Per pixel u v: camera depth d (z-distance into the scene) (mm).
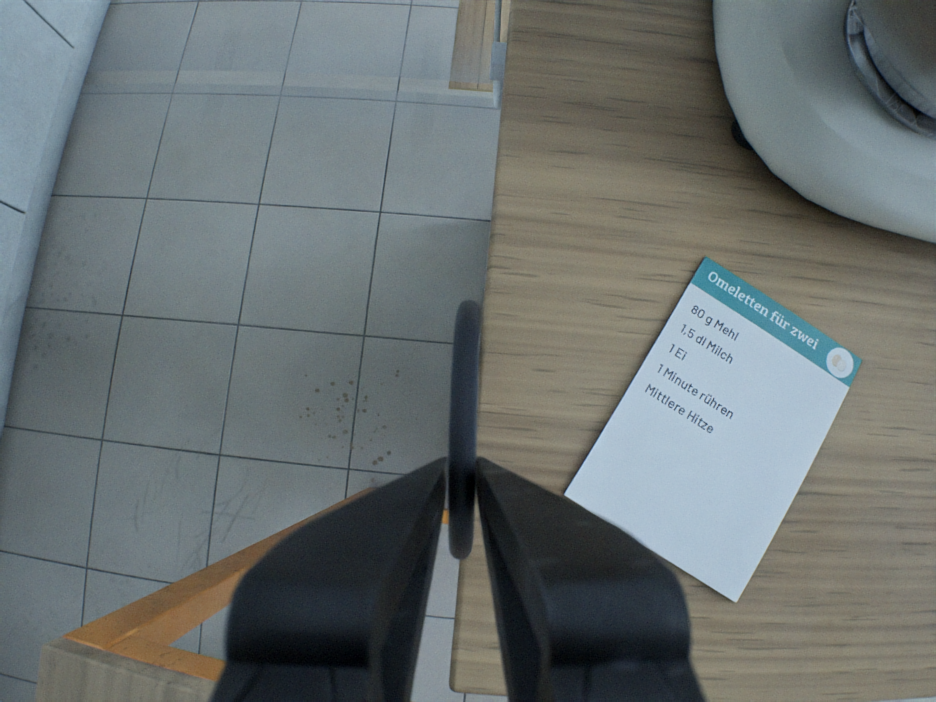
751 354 271
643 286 277
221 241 1224
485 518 124
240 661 64
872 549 258
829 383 269
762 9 265
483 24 1313
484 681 248
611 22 300
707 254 280
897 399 269
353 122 1270
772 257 280
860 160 252
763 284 278
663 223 282
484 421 266
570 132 289
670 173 286
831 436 266
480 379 270
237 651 63
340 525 88
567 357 271
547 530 88
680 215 283
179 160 1254
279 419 1166
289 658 64
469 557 257
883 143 252
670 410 266
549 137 289
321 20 1313
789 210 284
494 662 249
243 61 1295
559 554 79
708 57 298
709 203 284
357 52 1299
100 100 1279
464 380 132
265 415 1167
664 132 290
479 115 1275
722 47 277
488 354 271
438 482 123
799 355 271
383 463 1154
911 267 280
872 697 247
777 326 273
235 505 1138
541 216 282
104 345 1186
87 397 1168
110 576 1111
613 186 285
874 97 255
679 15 302
